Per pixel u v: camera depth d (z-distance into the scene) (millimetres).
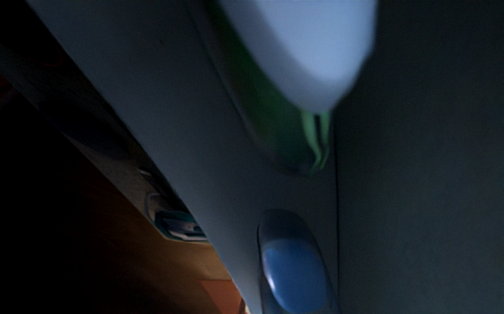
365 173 144
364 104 128
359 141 144
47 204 1166
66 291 1381
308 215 221
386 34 101
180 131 155
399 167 104
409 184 98
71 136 595
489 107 61
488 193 63
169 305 1611
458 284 80
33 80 581
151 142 154
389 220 123
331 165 202
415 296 111
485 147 63
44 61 550
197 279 1562
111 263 1350
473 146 66
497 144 60
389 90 103
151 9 136
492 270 65
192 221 768
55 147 1084
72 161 1111
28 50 553
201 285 1598
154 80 144
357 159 153
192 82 148
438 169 80
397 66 96
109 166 657
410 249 107
